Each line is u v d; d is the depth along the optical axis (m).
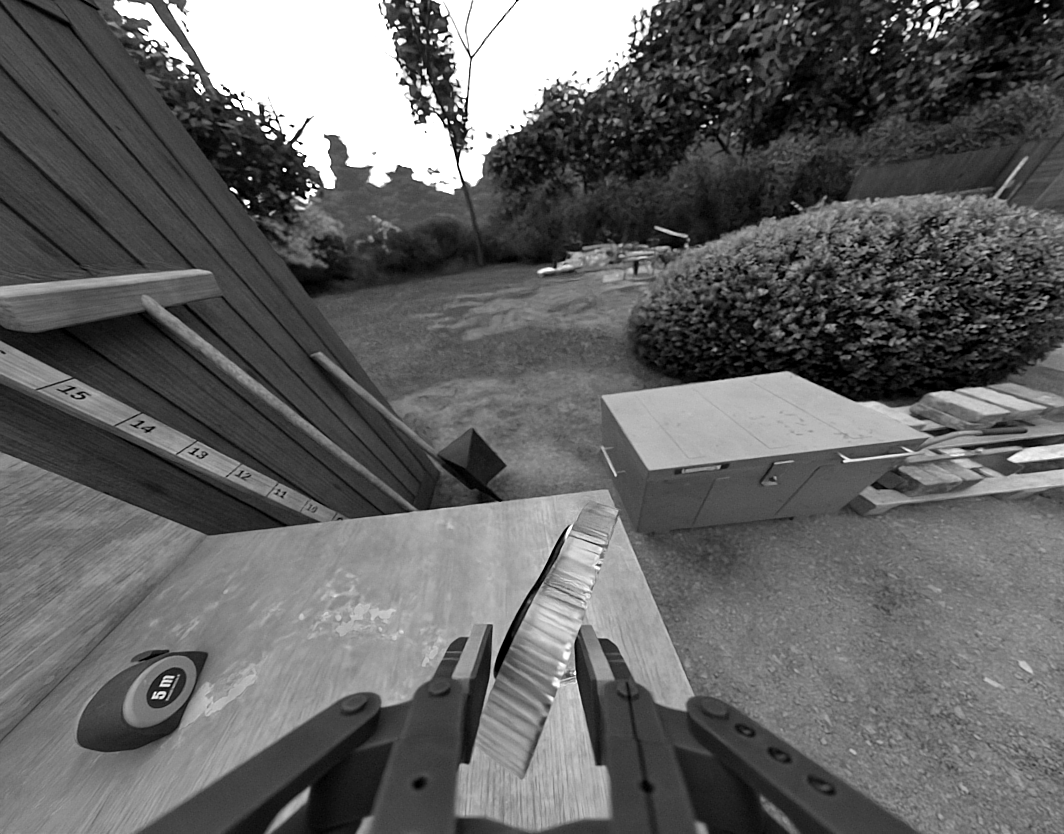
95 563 0.351
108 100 0.538
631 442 0.919
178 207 0.617
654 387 2.196
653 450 0.873
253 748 0.248
